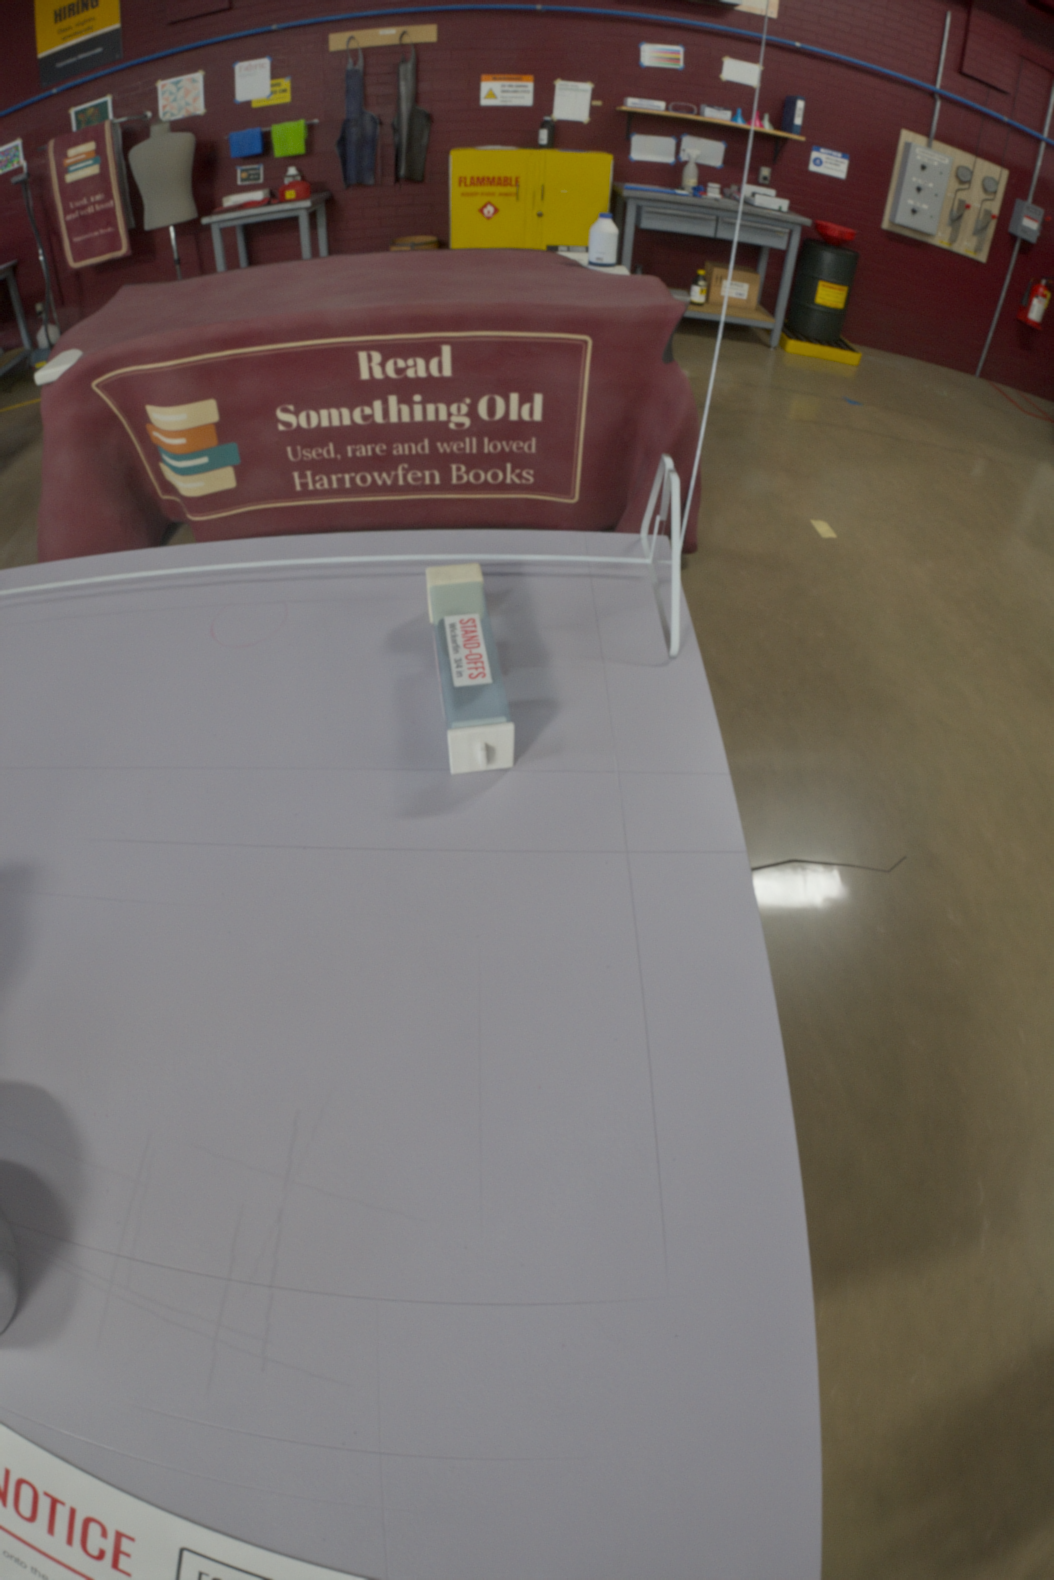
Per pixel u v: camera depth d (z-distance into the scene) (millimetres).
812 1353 256
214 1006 357
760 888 1447
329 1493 206
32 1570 130
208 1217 288
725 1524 200
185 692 496
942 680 1877
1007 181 2756
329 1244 287
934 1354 859
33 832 415
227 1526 185
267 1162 309
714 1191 310
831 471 2627
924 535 2384
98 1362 229
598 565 600
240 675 507
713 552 2170
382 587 572
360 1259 284
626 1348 262
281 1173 306
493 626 546
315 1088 335
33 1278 249
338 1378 246
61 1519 161
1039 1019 1255
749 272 3388
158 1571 156
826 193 3138
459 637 477
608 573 594
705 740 484
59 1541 151
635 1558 190
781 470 2580
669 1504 209
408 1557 187
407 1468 220
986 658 1960
